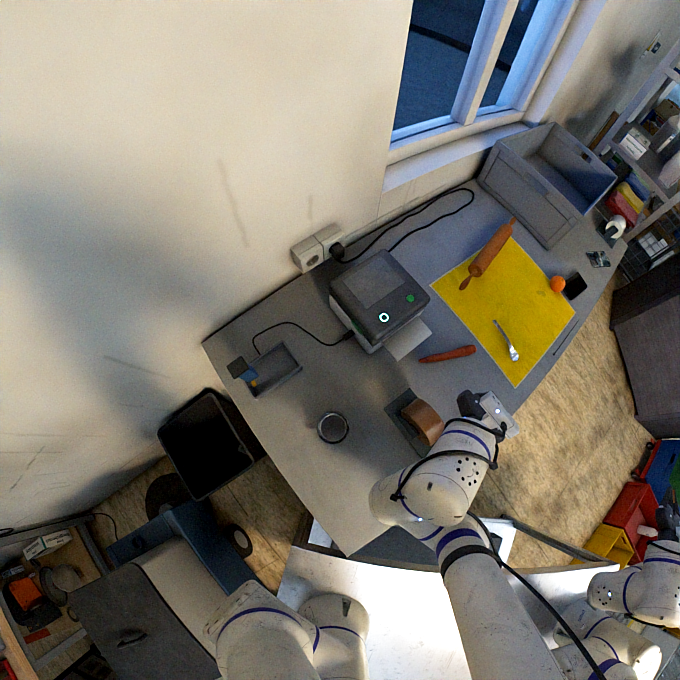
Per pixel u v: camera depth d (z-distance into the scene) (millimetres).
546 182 668
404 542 1069
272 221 547
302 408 681
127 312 465
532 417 1466
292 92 317
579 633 368
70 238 273
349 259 808
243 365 541
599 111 1094
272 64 260
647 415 1288
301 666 182
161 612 511
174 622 503
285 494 1365
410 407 593
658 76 354
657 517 302
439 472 338
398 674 441
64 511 975
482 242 834
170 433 1008
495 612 186
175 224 395
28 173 168
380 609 521
